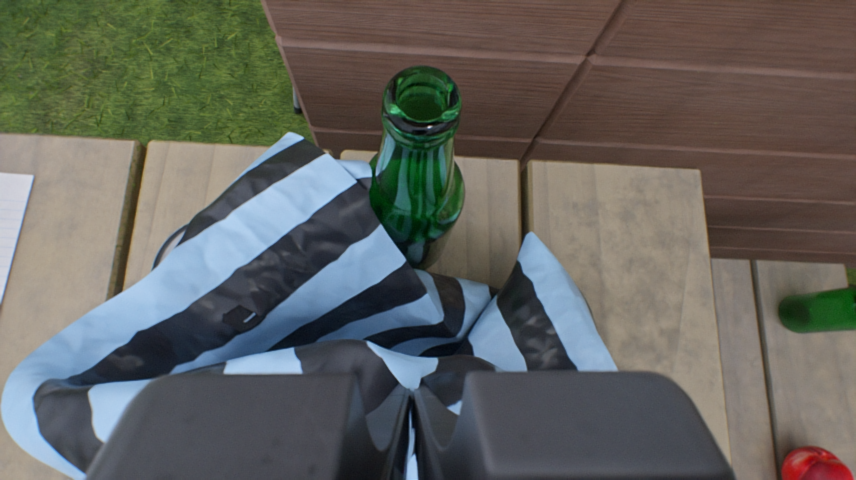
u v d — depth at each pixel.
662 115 0.468
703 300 0.345
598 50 0.376
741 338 0.655
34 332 0.317
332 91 0.444
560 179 0.360
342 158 0.357
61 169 0.342
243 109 1.168
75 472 0.171
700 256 0.352
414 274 0.240
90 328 0.206
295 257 0.211
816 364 0.652
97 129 1.138
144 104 1.158
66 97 1.152
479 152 0.567
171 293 0.199
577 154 0.563
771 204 0.716
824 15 0.328
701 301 0.344
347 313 0.242
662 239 0.353
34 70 1.164
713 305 0.344
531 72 0.404
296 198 0.214
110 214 0.337
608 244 0.350
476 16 0.340
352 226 0.217
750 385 0.641
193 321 0.201
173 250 0.202
